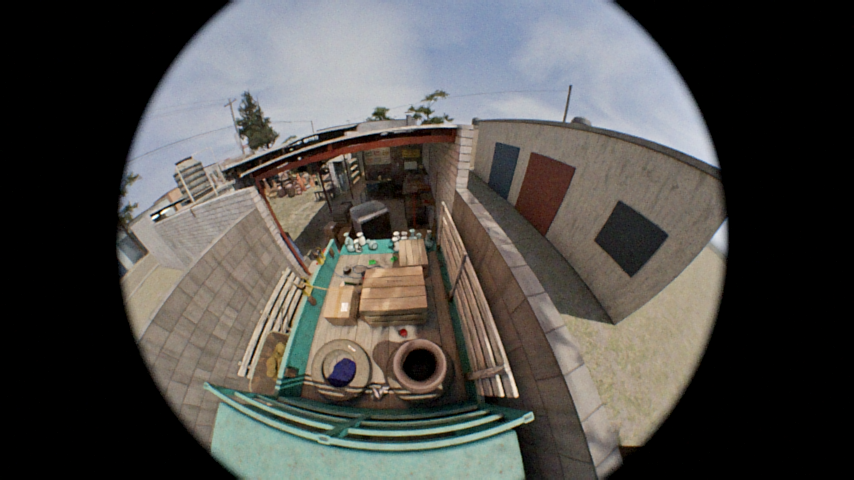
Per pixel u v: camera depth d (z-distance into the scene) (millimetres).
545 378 440
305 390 888
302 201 6181
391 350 1345
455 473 213
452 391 1026
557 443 214
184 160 1130
